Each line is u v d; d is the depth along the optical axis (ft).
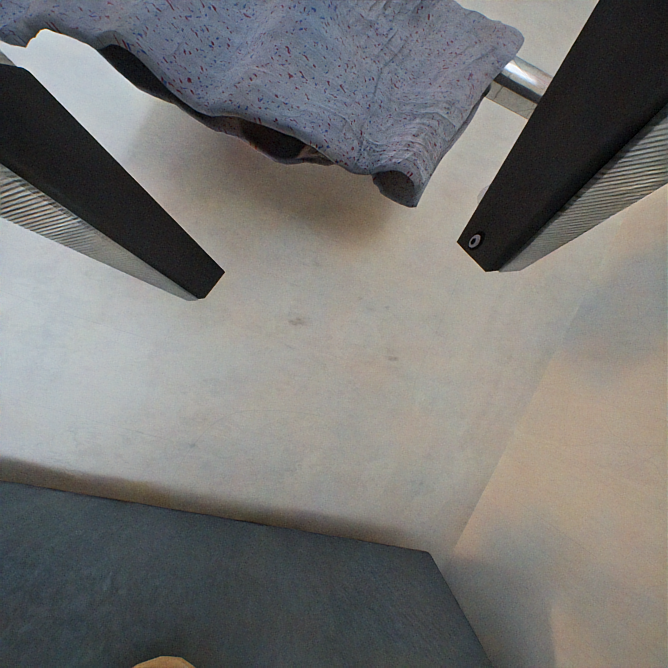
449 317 0.561
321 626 0.320
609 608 0.351
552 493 0.475
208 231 0.475
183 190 0.464
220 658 0.263
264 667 0.266
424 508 0.581
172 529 0.390
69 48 0.425
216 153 0.469
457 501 0.593
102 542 0.341
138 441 0.479
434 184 0.536
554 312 0.601
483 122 0.544
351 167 0.298
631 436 0.415
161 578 0.320
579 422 0.491
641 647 0.314
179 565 0.341
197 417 0.493
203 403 0.493
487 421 0.592
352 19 0.260
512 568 0.475
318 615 0.331
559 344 0.608
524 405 0.604
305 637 0.303
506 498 0.546
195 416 0.492
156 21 0.223
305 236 0.503
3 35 0.229
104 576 0.304
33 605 0.261
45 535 0.329
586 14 0.565
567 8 0.557
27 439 0.451
